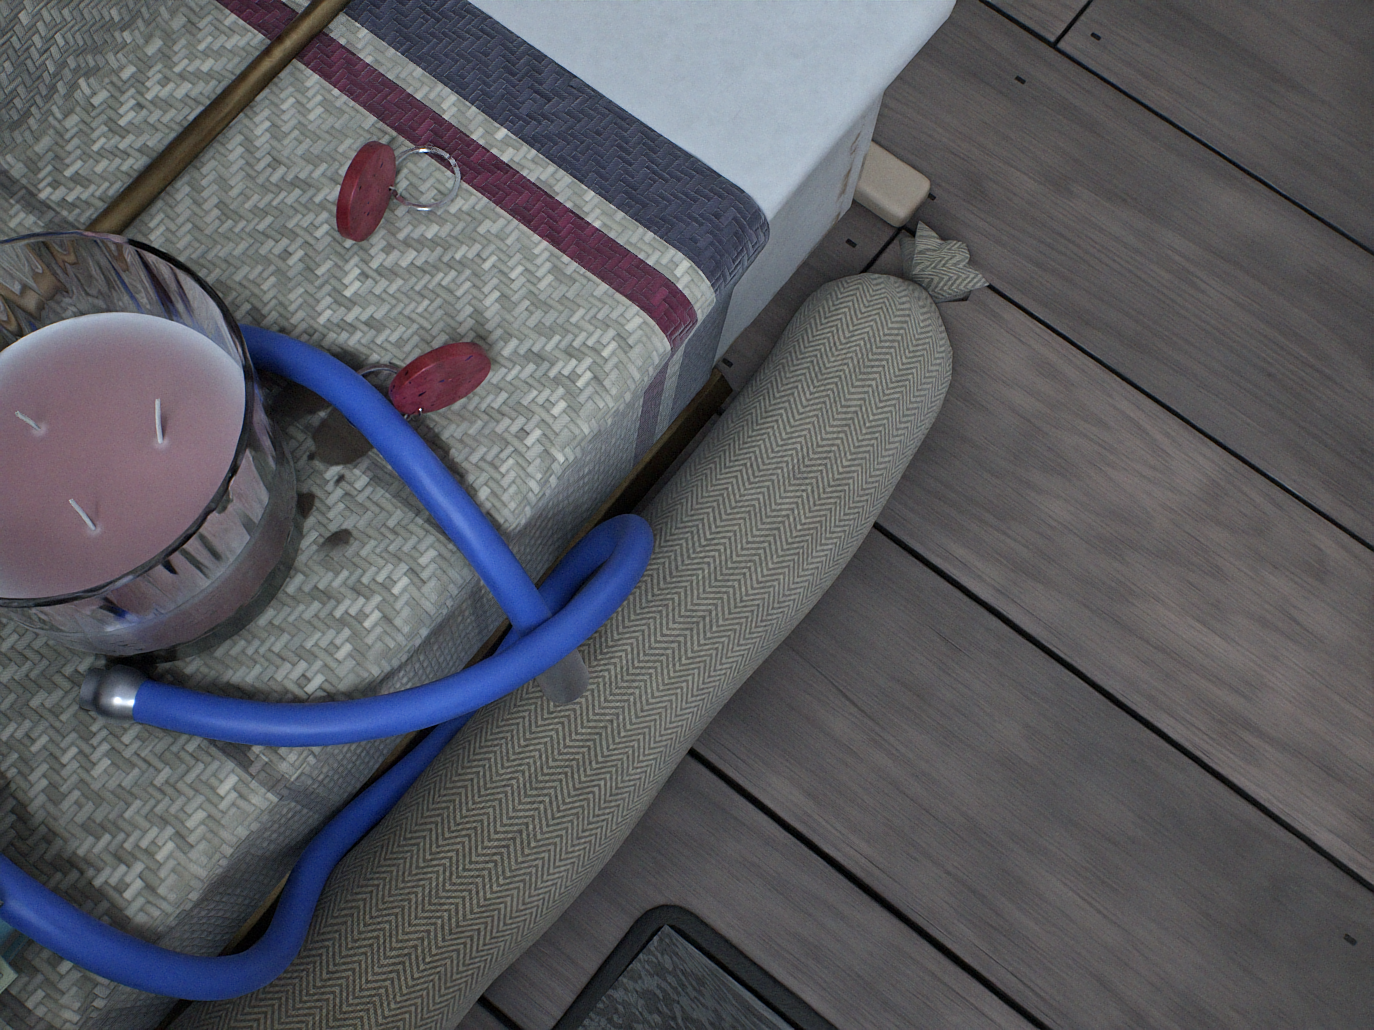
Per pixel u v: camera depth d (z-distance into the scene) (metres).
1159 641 0.773
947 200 0.852
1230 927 0.728
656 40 0.642
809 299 0.767
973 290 0.834
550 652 0.561
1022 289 0.835
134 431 0.508
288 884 0.641
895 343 0.733
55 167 0.609
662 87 0.635
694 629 0.683
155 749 0.536
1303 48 0.892
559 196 0.612
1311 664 0.771
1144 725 0.765
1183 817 0.744
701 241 0.607
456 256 0.602
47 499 0.499
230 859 0.542
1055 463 0.802
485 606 0.690
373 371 0.583
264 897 0.703
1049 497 0.796
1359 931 0.729
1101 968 0.720
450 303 0.596
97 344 0.518
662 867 0.730
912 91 0.875
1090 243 0.846
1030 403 0.813
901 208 0.828
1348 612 0.780
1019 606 0.777
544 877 0.658
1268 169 0.865
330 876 0.664
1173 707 0.762
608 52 0.640
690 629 0.683
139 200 0.596
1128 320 0.831
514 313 0.595
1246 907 0.731
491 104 0.625
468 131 0.621
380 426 0.550
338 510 0.567
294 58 0.629
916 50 0.659
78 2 0.579
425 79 0.628
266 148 0.615
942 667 0.765
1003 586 0.780
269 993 0.626
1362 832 0.744
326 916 0.643
